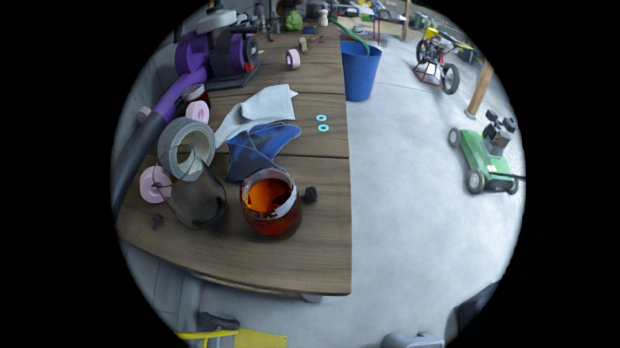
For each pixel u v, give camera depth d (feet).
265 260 0.841
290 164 1.171
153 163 1.196
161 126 1.244
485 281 2.791
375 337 2.500
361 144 5.059
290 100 1.550
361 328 2.620
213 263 0.815
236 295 2.917
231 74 1.840
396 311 2.753
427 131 5.511
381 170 4.558
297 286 0.776
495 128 3.551
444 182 4.362
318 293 0.776
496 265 2.948
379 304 2.858
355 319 2.723
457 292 2.793
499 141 3.365
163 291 1.856
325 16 3.567
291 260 0.846
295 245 0.888
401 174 4.495
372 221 3.803
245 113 1.336
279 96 1.558
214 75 1.830
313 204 1.016
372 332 2.561
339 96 1.631
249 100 1.528
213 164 1.176
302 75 1.895
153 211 0.956
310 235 0.918
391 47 11.126
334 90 1.696
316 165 1.167
